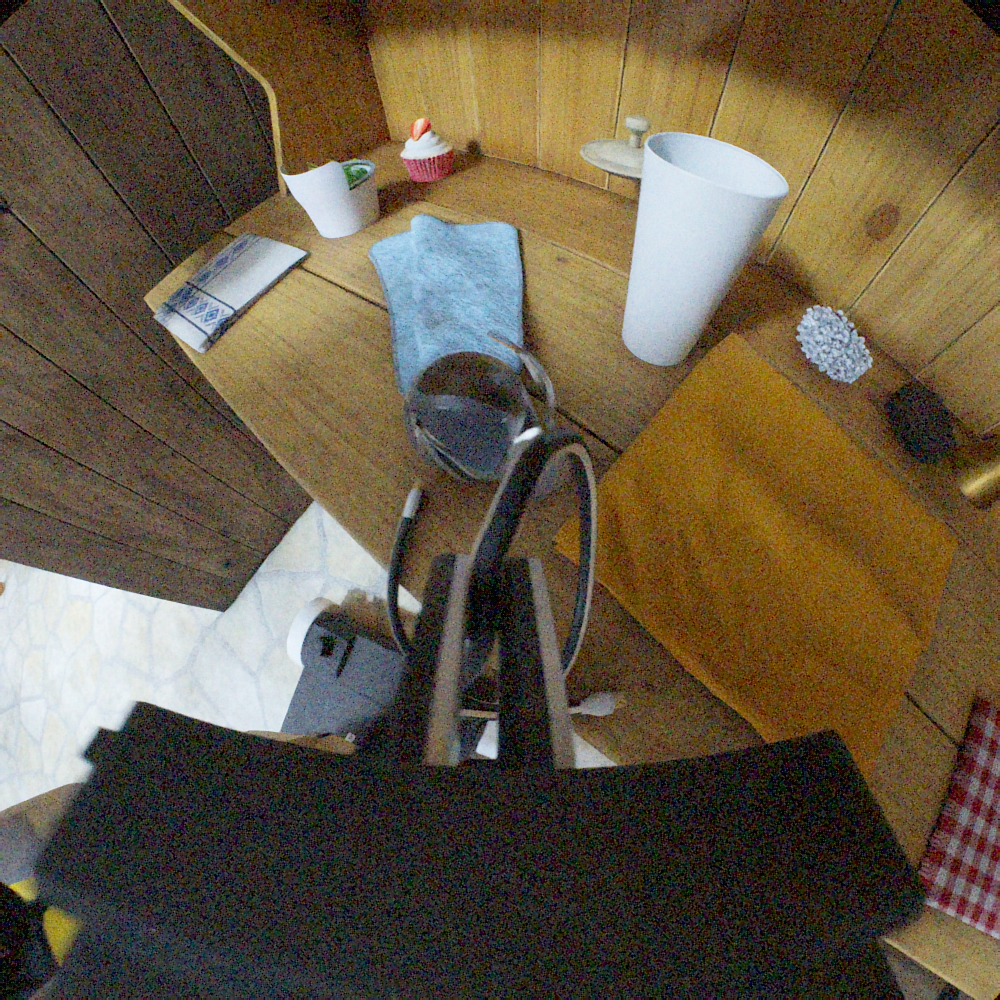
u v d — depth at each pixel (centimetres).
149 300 37.4
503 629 7.8
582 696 20.1
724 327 28.1
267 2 20.2
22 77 14.4
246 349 30.8
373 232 35.4
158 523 71.7
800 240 25.9
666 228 16.4
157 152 31.3
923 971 40.7
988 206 12.0
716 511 21.9
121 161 28.5
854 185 18.4
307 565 113.5
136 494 63.1
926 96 10.4
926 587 18.8
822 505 21.4
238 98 34.0
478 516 23.9
